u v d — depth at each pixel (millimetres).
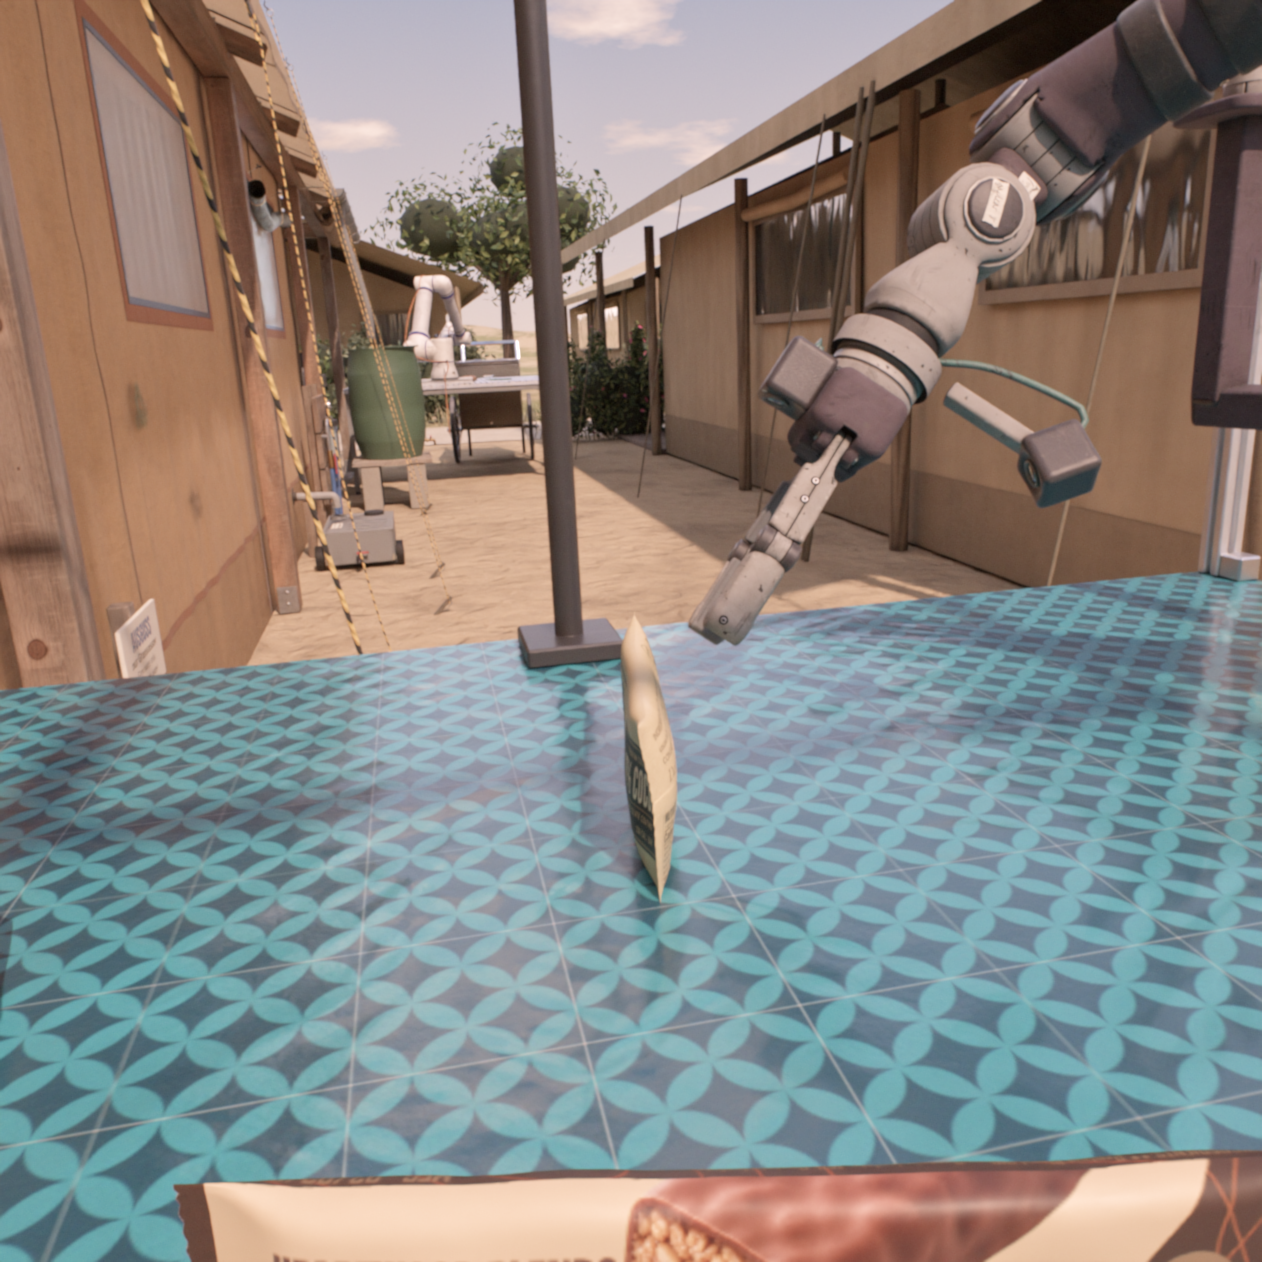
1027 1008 289
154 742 521
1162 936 320
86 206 2146
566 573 624
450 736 512
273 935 342
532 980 311
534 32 546
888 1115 252
